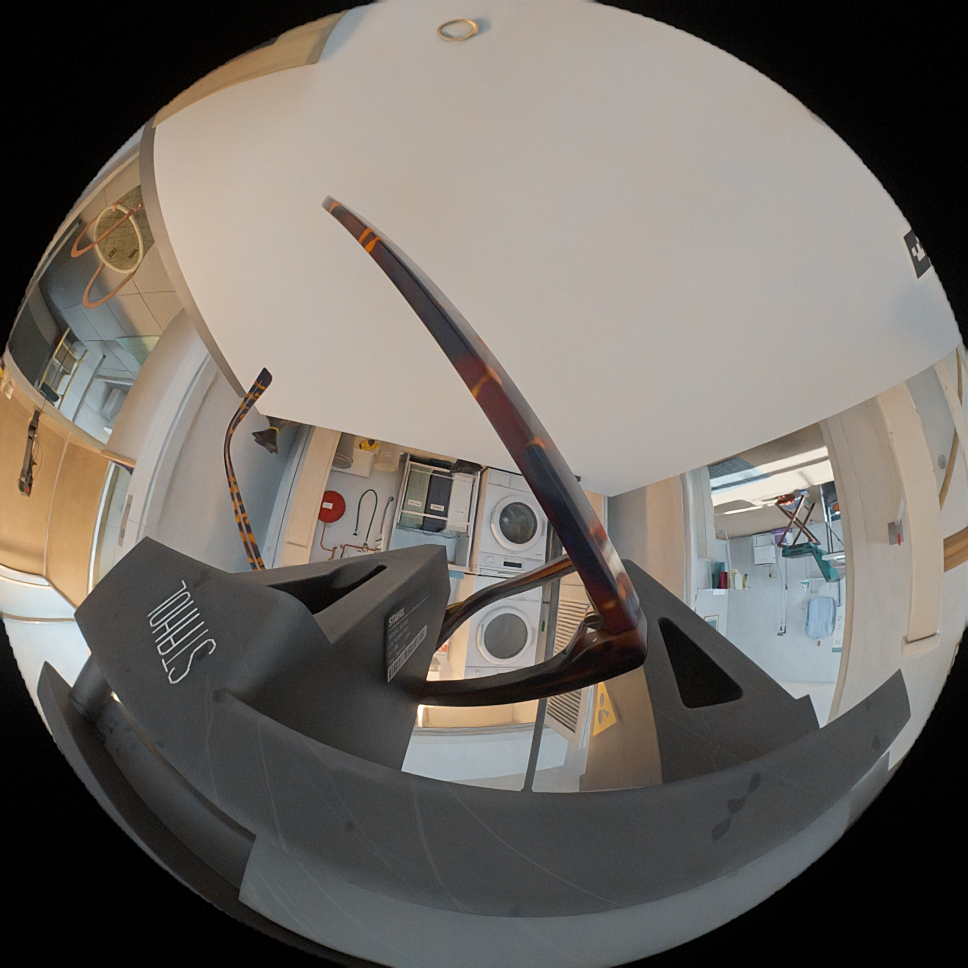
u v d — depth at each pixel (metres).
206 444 0.823
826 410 0.239
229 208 0.120
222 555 1.044
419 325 0.272
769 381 0.242
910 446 0.124
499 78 0.060
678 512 1.533
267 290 0.217
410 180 0.132
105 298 0.300
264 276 0.200
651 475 0.556
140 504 0.516
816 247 0.085
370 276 0.214
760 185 0.073
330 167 0.114
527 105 0.077
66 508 0.698
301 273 0.204
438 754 1.518
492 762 1.601
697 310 0.197
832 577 1.572
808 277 0.113
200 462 0.805
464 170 0.126
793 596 2.965
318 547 2.203
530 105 0.077
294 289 0.221
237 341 0.285
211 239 0.142
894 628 0.287
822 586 2.523
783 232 0.094
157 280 0.634
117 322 0.742
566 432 0.447
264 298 0.226
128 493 0.509
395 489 2.545
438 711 2.362
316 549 2.194
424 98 0.073
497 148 0.109
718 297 0.176
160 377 0.729
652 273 0.178
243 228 0.144
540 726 0.465
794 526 3.136
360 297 0.237
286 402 0.437
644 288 0.194
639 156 0.095
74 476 0.775
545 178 0.126
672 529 1.567
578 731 1.476
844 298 0.103
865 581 0.486
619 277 0.190
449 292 0.231
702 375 0.270
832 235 0.064
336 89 0.054
